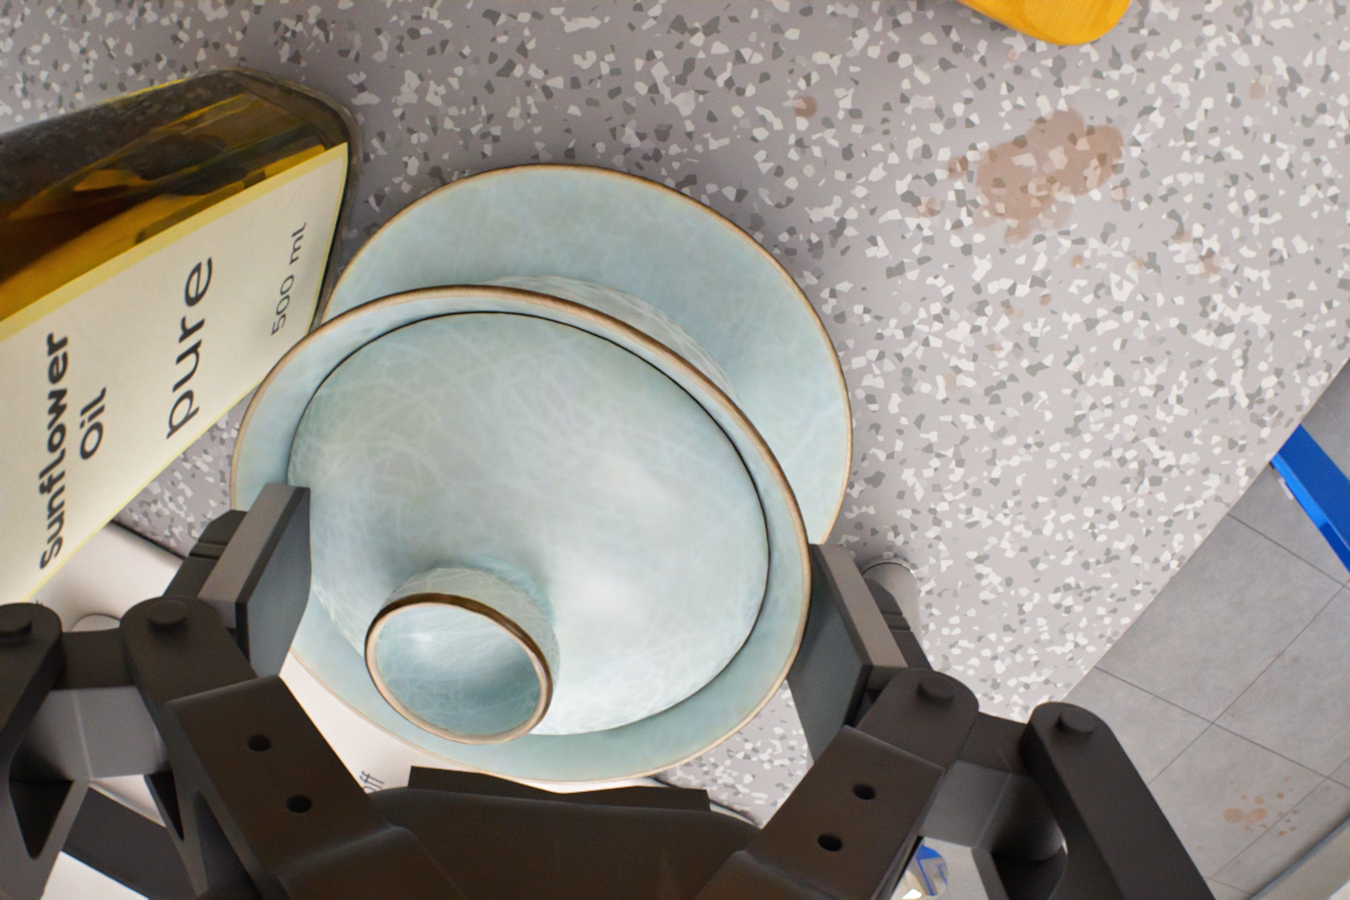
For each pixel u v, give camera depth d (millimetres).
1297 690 1334
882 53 173
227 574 119
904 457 215
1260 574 1242
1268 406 196
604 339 139
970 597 231
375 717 173
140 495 249
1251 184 174
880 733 112
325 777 83
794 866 83
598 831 91
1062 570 224
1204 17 160
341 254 207
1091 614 229
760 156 186
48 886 365
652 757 170
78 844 287
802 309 173
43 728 98
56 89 193
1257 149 170
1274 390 194
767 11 172
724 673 167
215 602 113
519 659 140
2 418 102
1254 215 177
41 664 93
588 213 173
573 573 139
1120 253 185
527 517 136
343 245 206
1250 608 1272
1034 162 179
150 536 256
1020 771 117
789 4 171
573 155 191
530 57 182
